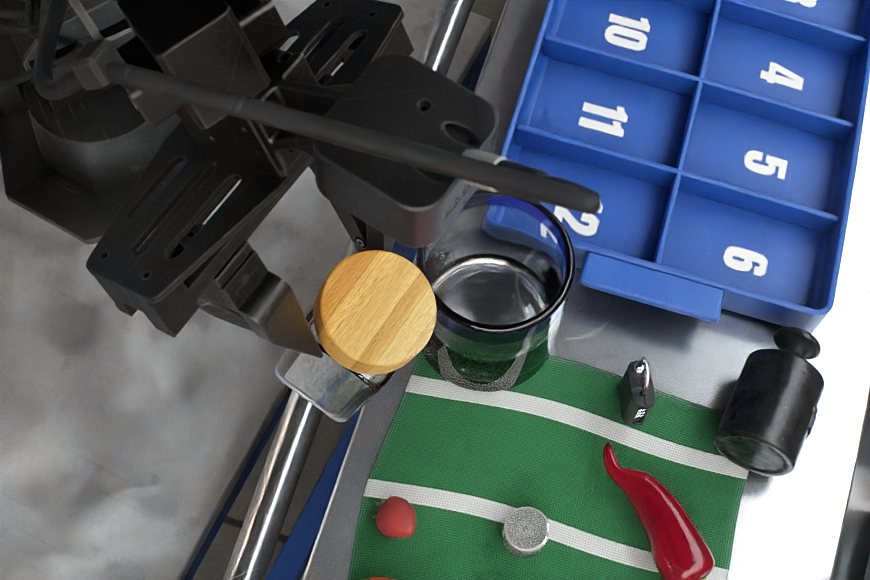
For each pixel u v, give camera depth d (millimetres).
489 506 770
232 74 414
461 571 754
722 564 760
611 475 763
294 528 1431
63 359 981
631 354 810
